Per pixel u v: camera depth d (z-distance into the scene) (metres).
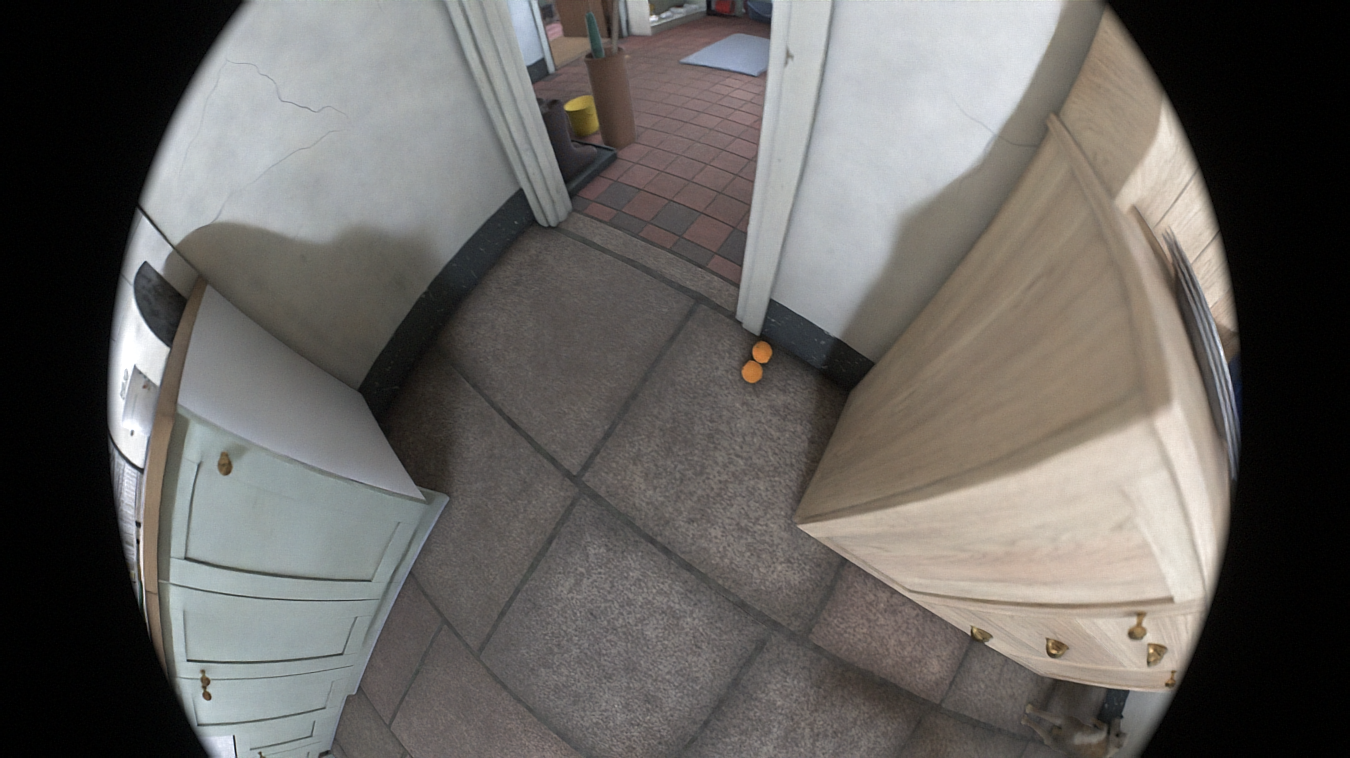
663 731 0.683
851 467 0.609
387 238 0.772
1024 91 0.162
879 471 0.462
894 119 0.344
